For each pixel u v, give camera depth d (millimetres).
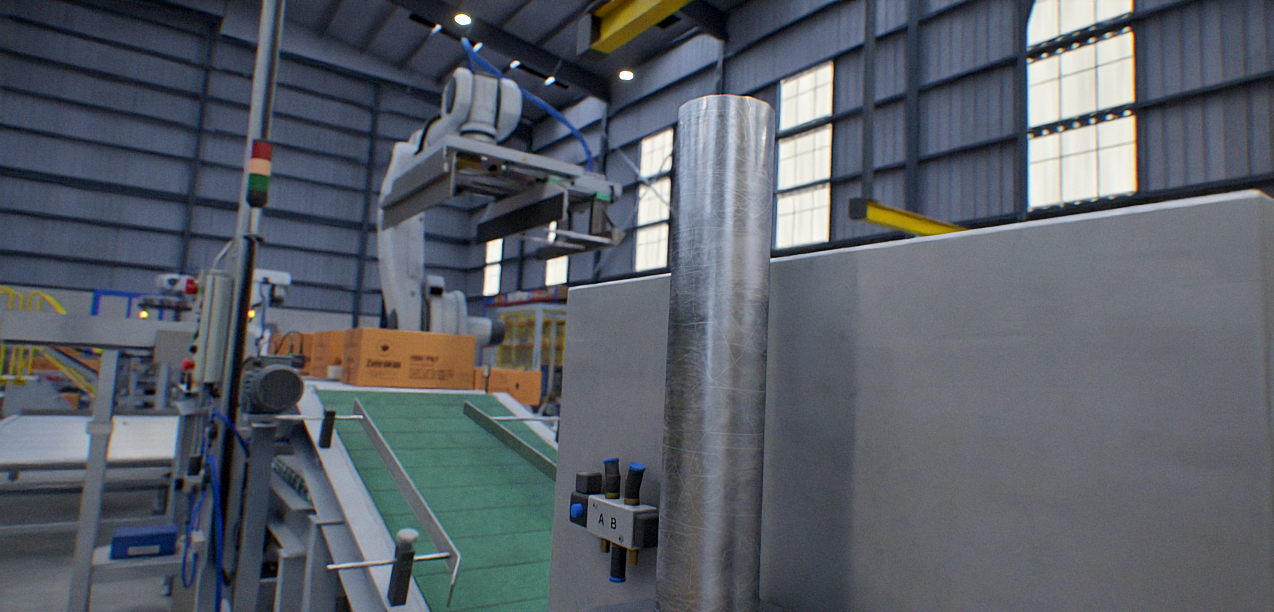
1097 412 306
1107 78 11467
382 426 1971
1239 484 265
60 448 4564
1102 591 298
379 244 5919
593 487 601
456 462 1829
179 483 2304
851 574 400
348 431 1885
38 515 5231
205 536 2140
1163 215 294
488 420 1954
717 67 19431
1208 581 270
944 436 363
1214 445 272
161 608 3472
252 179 2225
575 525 647
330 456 1717
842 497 410
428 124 5851
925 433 372
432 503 1575
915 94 14157
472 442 1992
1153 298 294
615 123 23998
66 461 4235
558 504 677
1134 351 297
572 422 671
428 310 5663
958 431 357
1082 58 11816
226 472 2259
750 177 406
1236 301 271
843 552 406
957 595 349
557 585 663
